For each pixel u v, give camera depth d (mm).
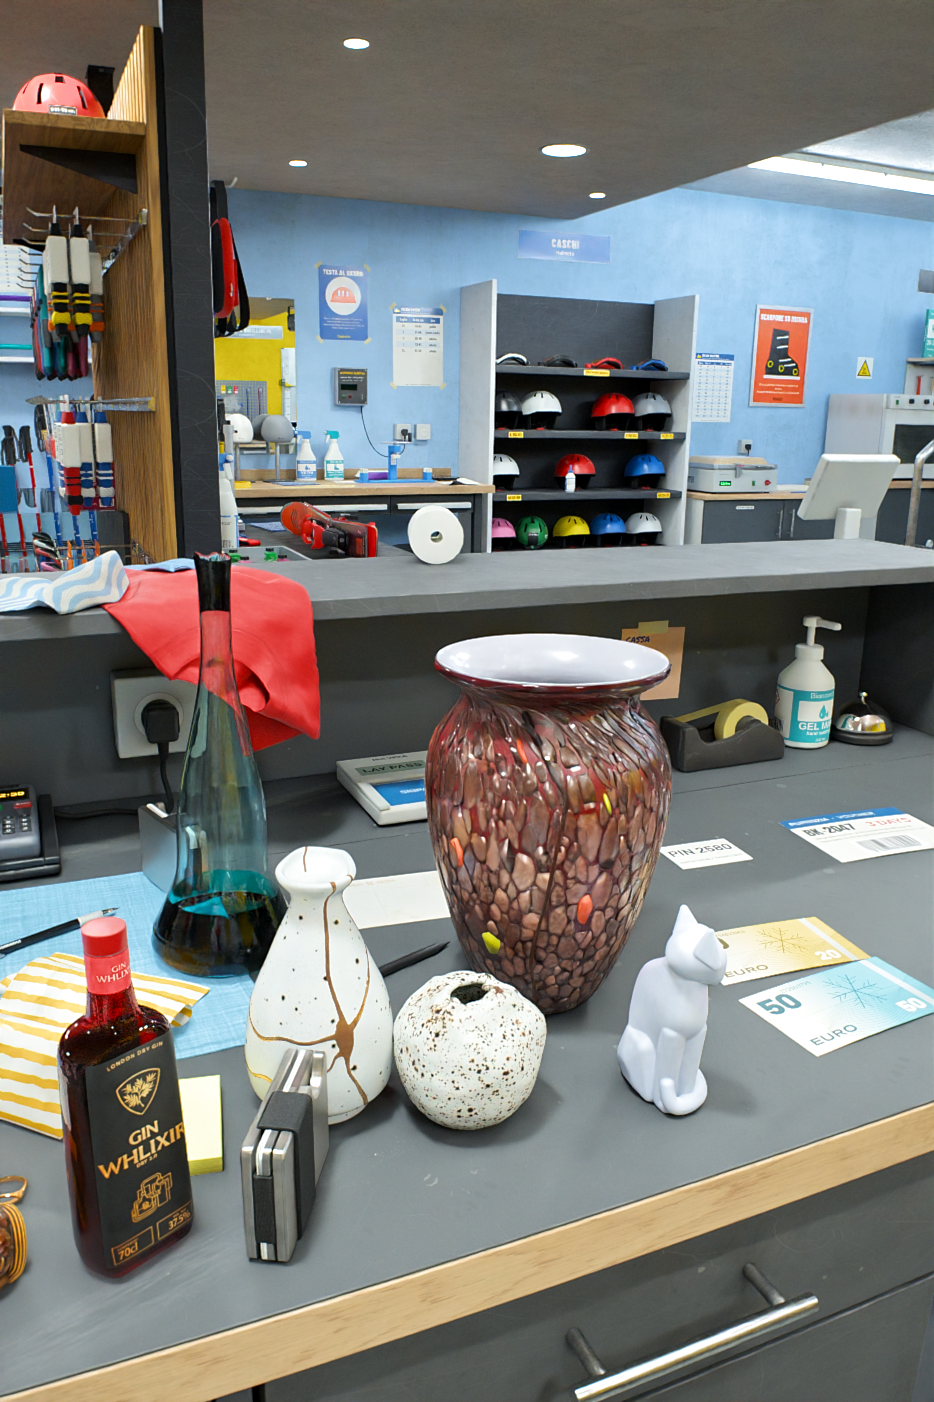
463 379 5879
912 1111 633
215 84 3518
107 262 2760
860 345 6987
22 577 1040
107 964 469
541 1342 600
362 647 1184
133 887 908
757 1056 684
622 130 4035
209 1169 569
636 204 6094
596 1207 550
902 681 1425
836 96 3518
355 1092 594
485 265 5828
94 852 981
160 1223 505
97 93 3382
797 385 6855
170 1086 498
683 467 6184
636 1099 639
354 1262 511
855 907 895
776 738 1267
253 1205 499
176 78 2014
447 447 6008
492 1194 558
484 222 5764
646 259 6207
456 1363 577
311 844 1009
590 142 4229
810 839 1038
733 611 1379
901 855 1003
